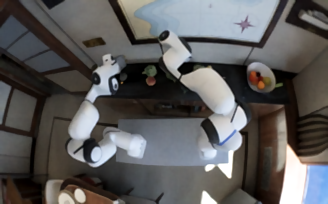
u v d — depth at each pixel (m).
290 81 1.094
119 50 1.145
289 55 0.785
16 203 1.001
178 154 1.108
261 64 0.976
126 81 1.284
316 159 0.607
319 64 0.613
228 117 0.449
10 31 0.667
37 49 1.010
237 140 0.486
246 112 0.441
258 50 0.871
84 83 1.824
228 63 1.135
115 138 0.848
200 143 0.749
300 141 0.882
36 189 1.854
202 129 0.488
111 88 0.746
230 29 0.742
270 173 1.132
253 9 0.539
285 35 0.624
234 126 0.443
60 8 0.642
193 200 1.569
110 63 0.754
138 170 1.842
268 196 1.028
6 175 1.449
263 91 0.972
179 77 0.562
